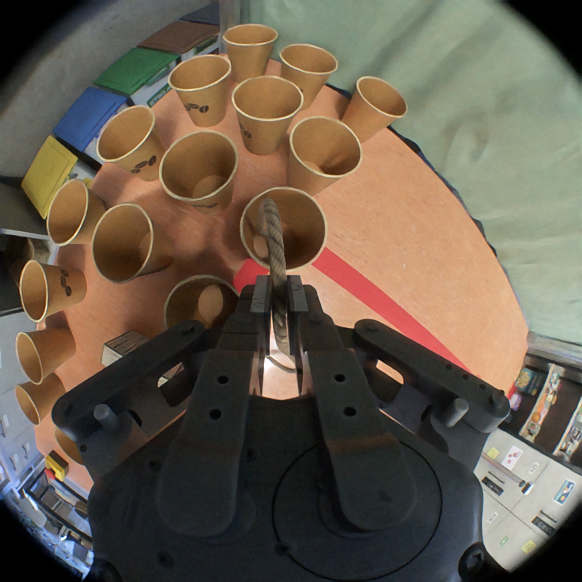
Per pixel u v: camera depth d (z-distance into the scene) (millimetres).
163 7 312
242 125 237
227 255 319
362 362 70
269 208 114
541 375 878
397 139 356
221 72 214
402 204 364
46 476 487
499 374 483
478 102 176
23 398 164
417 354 58
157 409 53
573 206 142
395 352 60
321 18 169
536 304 413
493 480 613
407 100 271
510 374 506
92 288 279
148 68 474
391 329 70
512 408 1005
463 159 296
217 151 234
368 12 125
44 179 433
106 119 480
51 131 425
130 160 196
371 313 366
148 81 507
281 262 105
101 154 174
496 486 558
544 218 229
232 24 188
